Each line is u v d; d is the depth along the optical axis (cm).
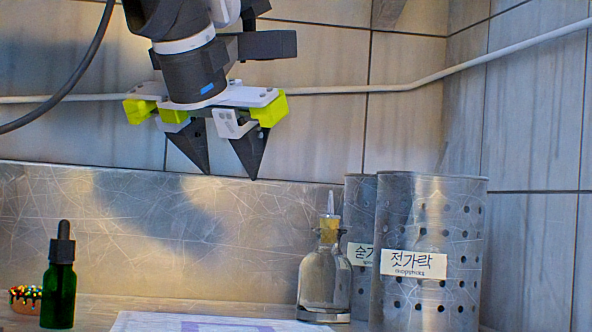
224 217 126.4
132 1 92.6
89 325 93.7
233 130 92.1
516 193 108.3
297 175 130.4
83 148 125.8
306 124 130.9
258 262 127.0
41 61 125.2
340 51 132.0
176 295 125.1
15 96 123.2
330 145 131.3
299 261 127.9
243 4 93.3
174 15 88.5
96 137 126.1
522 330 104.1
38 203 122.5
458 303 100.1
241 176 129.2
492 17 118.9
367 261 114.0
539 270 101.3
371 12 132.9
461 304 100.3
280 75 130.5
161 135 127.5
